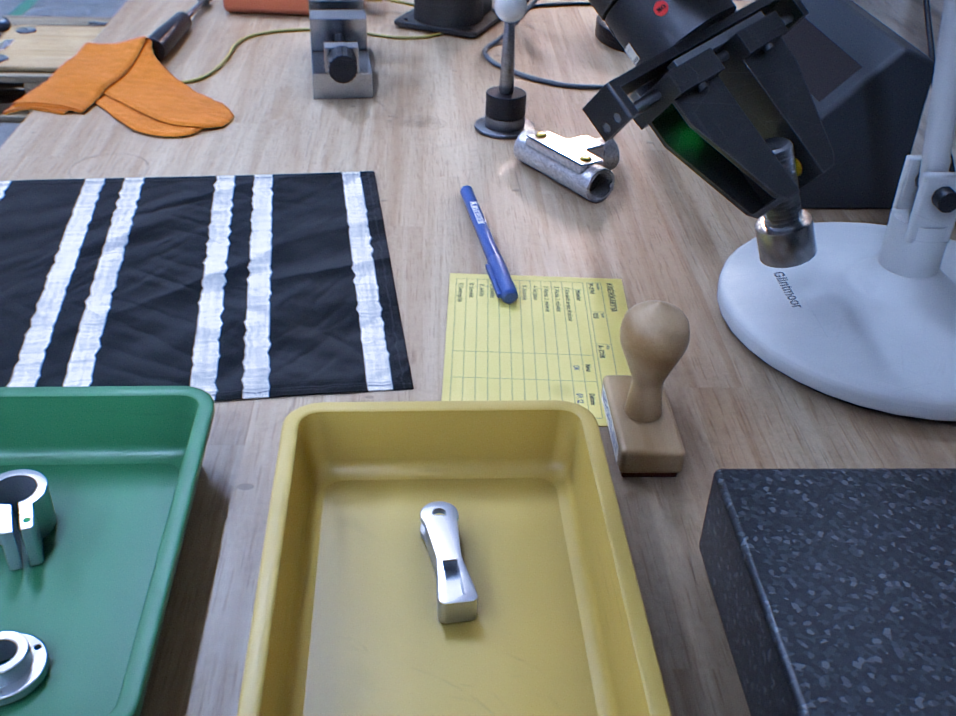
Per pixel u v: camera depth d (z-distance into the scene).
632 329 0.460
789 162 0.531
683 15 0.511
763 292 0.586
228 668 0.384
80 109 0.828
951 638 0.342
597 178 0.732
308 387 0.529
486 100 0.819
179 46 0.979
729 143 0.512
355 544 0.435
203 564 0.427
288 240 0.661
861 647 0.338
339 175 0.746
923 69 0.673
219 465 0.479
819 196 0.719
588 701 0.373
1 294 0.595
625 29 0.529
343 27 0.904
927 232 0.550
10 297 0.593
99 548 0.428
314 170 0.755
